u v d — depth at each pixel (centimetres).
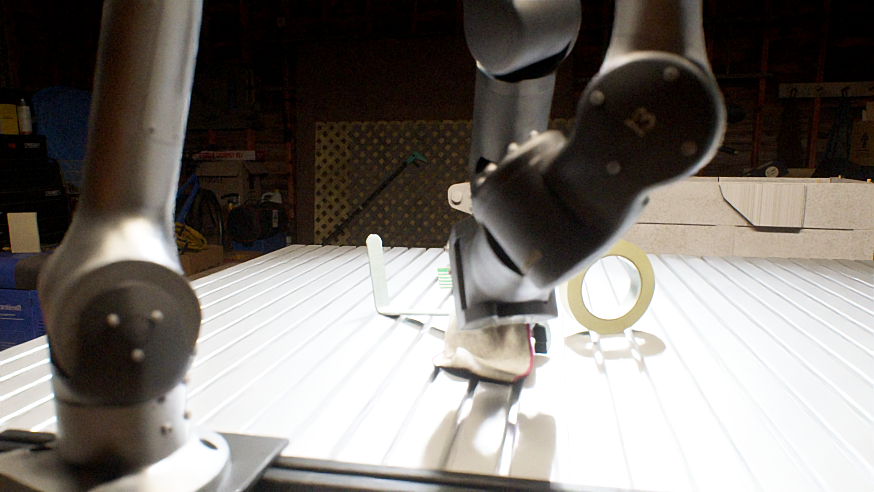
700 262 118.9
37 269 254.5
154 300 28.5
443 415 51.1
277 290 96.8
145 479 30.8
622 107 28.4
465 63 514.9
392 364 63.3
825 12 462.1
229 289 97.6
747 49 485.7
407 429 51.2
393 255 128.3
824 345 68.8
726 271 110.2
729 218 174.7
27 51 494.0
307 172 551.7
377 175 533.4
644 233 183.2
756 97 486.1
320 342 70.6
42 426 49.7
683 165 27.9
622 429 48.4
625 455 44.7
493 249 37.4
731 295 92.2
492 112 49.6
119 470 31.0
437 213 522.5
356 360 64.5
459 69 516.3
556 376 60.1
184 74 31.9
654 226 182.0
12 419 51.6
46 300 29.6
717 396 54.8
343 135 540.4
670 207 179.2
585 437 47.1
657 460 43.6
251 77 561.1
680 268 113.1
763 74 471.0
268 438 39.4
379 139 532.6
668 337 72.7
